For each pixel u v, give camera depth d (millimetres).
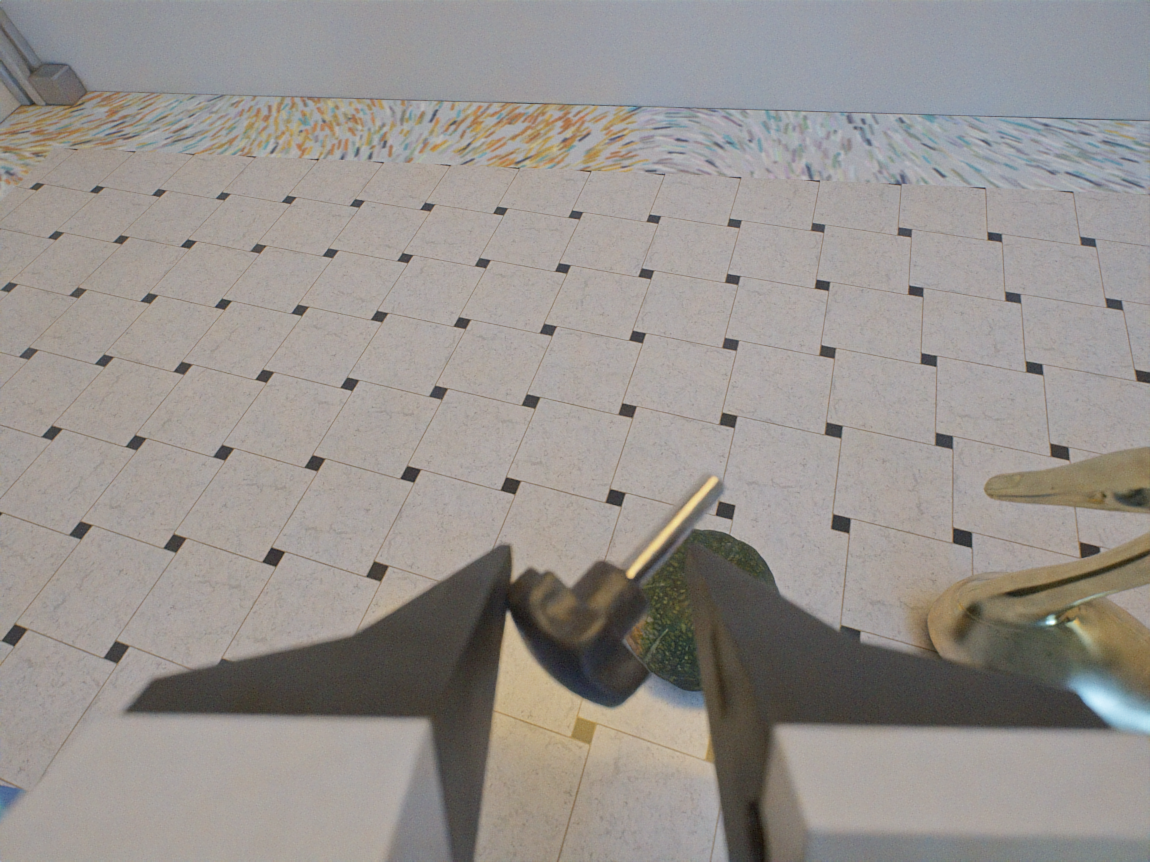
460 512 340
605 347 398
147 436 382
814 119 525
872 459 342
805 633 86
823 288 414
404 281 443
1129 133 489
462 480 351
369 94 583
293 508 348
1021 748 61
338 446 369
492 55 535
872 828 54
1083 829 54
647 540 122
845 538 319
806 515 327
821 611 299
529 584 116
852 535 319
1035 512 320
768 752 66
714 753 97
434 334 413
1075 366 368
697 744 272
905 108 517
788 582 308
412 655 81
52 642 314
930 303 402
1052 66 475
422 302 430
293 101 593
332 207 495
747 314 406
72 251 485
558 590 107
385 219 482
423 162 526
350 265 456
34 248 490
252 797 58
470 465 356
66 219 508
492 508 340
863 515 325
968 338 384
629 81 535
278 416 384
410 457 362
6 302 457
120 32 570
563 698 285
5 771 283
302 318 429
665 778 265
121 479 366
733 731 83
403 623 90
